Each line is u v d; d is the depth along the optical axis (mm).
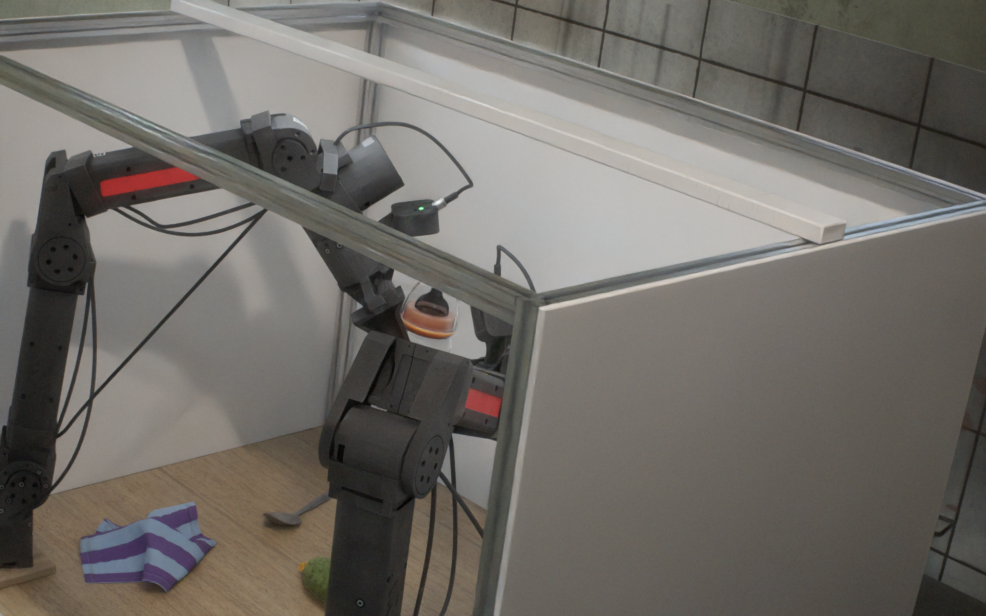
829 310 1296
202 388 2064
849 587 1499
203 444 2097
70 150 1803
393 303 1692
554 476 1107
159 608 1740
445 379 1282
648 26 2589
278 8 1924
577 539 1152
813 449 1355
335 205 1194
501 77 1925
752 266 1193
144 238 1919
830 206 1627
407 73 1584
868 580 1524
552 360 1062
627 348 1117
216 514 1959
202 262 1995
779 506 1347
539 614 1151
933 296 1420
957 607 2225
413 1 2952
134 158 1621
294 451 2153
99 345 1925
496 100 1520
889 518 1510
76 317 1887
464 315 2037
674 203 1771
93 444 1968
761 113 2467
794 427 1319
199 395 2064
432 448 1279
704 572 1296
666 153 1767
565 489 1121
